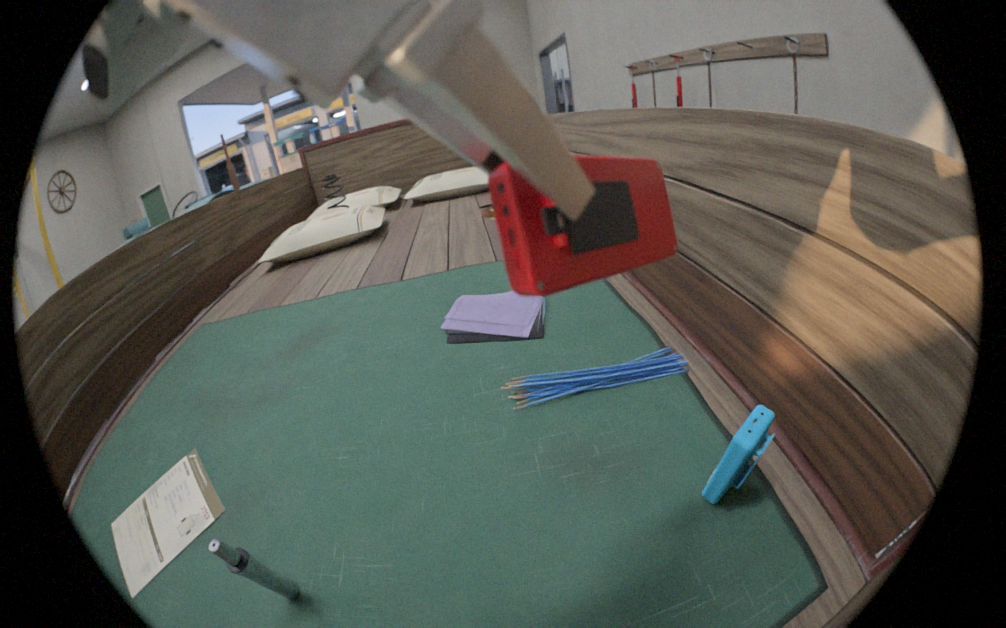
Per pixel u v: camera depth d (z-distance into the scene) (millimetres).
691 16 1365
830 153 212
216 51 3615
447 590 268
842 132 188
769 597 174
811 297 278
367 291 957
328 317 851
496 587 268
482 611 245
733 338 435
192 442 465
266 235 1591
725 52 1240
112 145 3657
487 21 4280
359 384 594
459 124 144
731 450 255
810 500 246
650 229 187
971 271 67
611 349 580
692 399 442
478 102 90
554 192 129
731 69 1271
